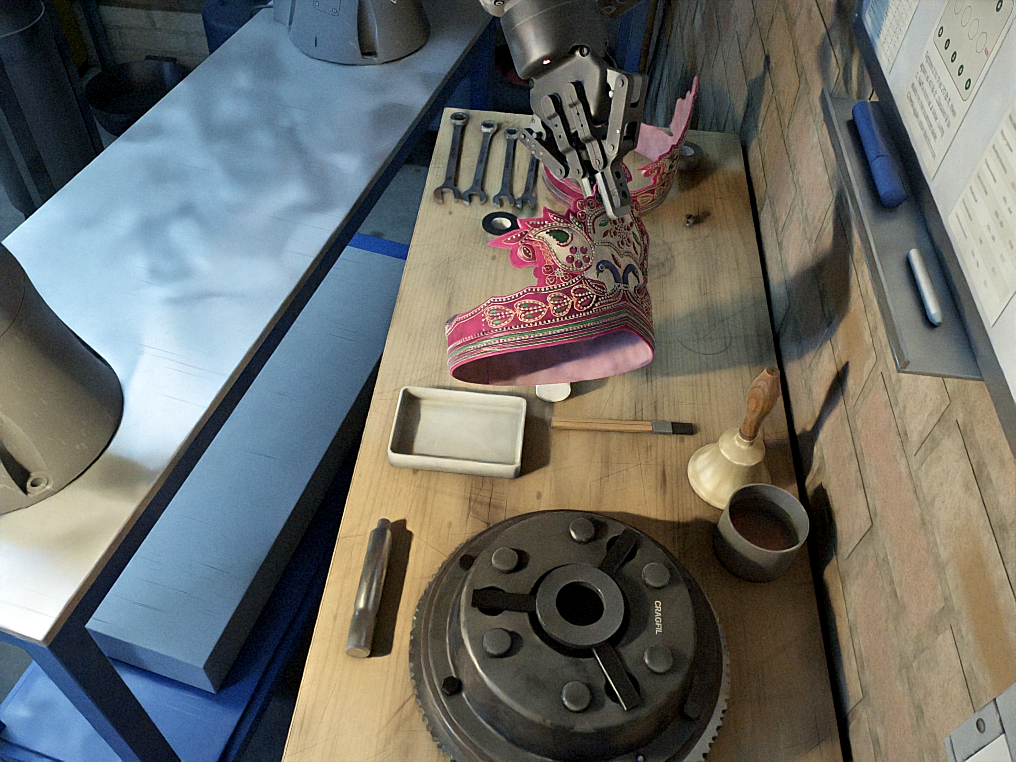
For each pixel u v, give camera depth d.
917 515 0.618
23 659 1.569
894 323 0.540
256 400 1.583
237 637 1.347
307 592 1.459
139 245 1.086
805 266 0.928
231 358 0.968
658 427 0.885
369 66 1.402
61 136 1.927
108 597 1.315
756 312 1.015
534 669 0.635
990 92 0.546
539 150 0.707
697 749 0.668
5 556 0.793
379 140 1.265
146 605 1.309
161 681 1.335
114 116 2.571
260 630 1.398
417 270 1.033
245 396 1.588
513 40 0.656
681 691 0.646
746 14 1.339
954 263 0.572
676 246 1.088
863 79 0.808
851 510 0.736
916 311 0.560
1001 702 0.423
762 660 0.730
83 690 0.830
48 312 0.824
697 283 1.043
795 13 1.066
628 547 0.703
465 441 0.864
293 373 1.631
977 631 0.523
